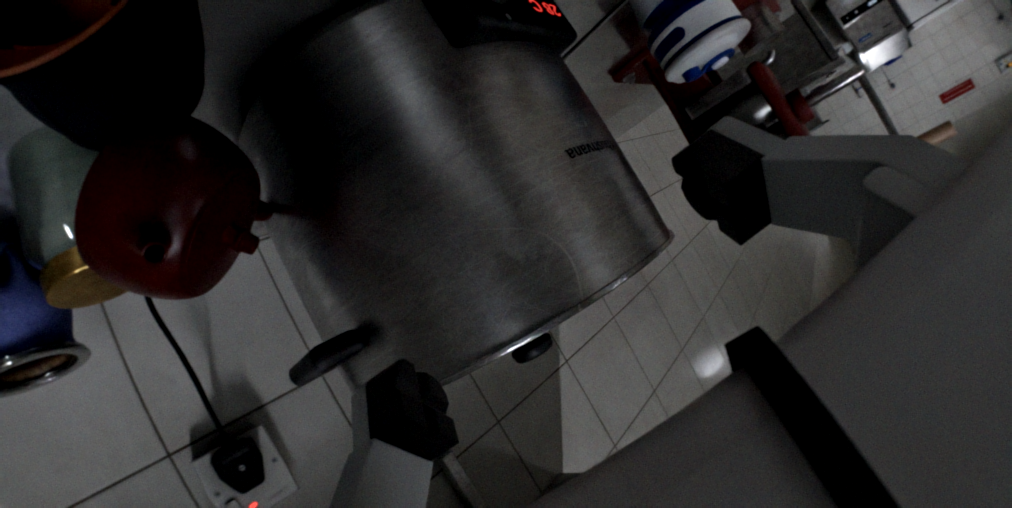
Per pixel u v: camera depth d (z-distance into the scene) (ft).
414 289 0.726
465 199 0.720
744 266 5.182
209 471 1.185
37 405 0.984
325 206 0.765
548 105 0.816
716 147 0.240
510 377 2.236
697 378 3.400
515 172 0.740
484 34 0.762
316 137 0.752
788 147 0.207
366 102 0.731
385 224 0.730
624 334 2.993
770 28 1.862
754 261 5.544
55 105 0.383
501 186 0.731
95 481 1.019
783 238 7.267
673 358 3.278
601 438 2.461
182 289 0.567
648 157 4.521
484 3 0.748
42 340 0.701
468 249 0.714
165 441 1.209
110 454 1.081
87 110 0.425
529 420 2.198
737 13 0.986
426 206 0.719
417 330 0.732
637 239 0.816
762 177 0.224
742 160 0.222
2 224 0.670
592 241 0.756
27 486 0.876
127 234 0.469
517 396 2.214
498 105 0.763
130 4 0.328
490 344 0.708
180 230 0.512
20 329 0.666
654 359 3.108
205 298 1.479
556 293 0.718
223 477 1.142
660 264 3.724
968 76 10.318
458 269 0.713
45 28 0.407
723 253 4.851
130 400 1.186
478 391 2.082
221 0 0.609
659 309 3.421
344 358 0.743
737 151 0.228
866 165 0.172
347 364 0.859
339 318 0.814
